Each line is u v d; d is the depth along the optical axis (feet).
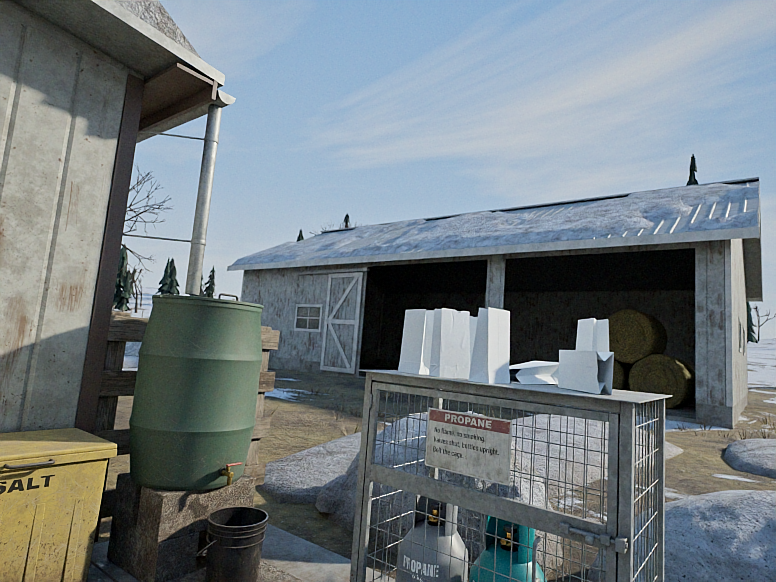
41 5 7.165
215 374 7.208
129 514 7.200
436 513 6.055
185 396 7.034
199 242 8.405
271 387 10.719
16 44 7.160
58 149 7.565
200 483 7.084
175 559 6.844
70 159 7.693
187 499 7.017
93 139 7.963
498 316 5.390
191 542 7.037
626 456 4.162
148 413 7.062
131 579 6.870
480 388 5.072
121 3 7.271
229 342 7.385
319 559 7.958
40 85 7.390
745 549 6.201
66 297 7.619
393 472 5.578
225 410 7.280
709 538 6.469
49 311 7.435
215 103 8.694
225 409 7.280
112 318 8.136
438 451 5.256
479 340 5.347
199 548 7.577
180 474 6.976
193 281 8.323
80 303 7.774
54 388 7.471
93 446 6.484
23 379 7.162
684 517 6.890
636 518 7.989
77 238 7.754
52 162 7.498
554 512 4.453
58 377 7.516
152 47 7.794
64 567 6.244
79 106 7.807
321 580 7.259
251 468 10.271
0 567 5.729
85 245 7.844
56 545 6.180
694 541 6.497
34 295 7.286
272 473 12.226
